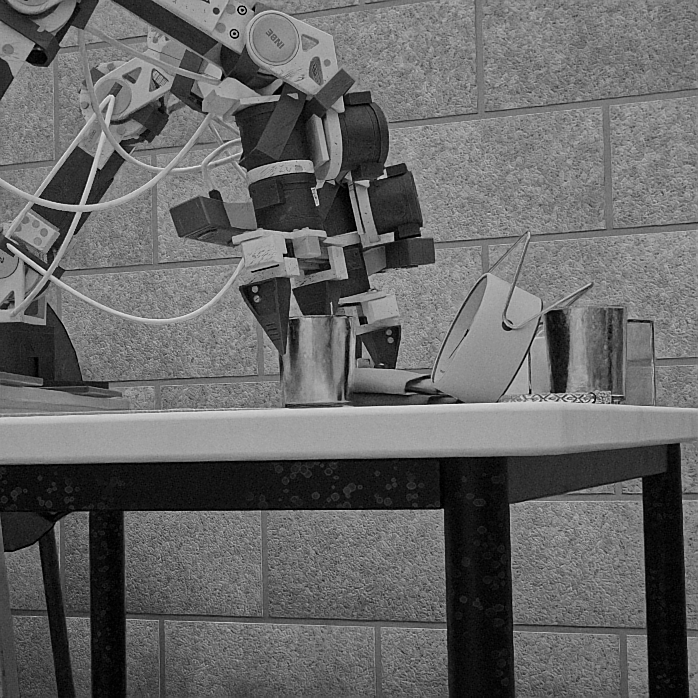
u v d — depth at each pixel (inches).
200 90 61.22
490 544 33.87
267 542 102.03
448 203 97.76
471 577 33.82
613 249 93.35
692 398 91.08
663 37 92.62
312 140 51.37
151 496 36.93
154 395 105.98
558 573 93.94
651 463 54.57
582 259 94.10
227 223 50.92
